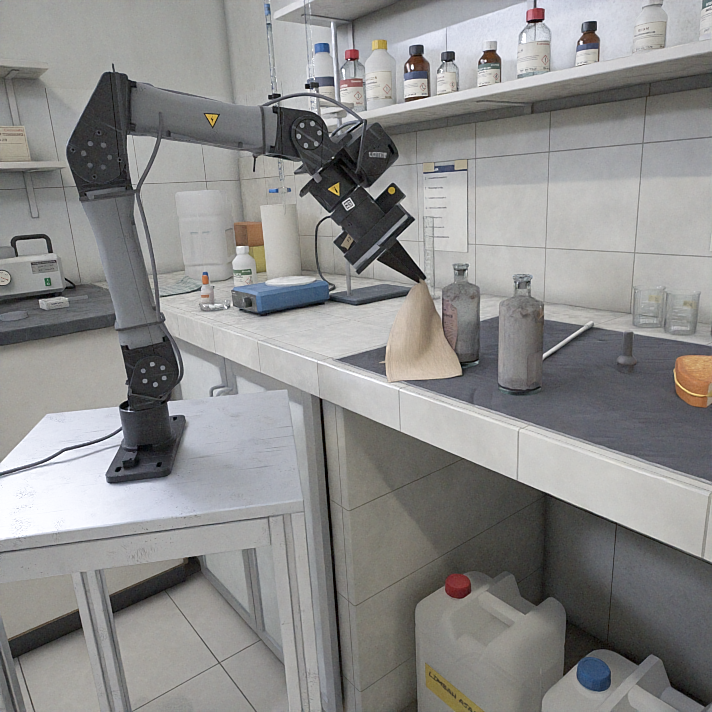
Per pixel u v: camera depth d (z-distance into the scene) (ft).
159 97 2.238
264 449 2.557
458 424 2.410
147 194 6.896
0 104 5.863
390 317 4.121
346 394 3.012
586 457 1.962
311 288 4.582
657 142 3.497
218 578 5.412
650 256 3.671
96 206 2.236
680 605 4.044
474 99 3.771
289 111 2.428
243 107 2.374
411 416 2.638
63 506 2.169
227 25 7.069
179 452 2.573
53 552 2.033
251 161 7.236
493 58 4.290
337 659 3.896
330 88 5.207
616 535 4.326
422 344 2.884
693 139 3.342
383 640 3.837
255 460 2.457
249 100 7.037
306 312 4.442
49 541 2.013
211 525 2.106
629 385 2.548
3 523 2.076
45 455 2.617
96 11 6.228
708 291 3.449
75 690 4.753
